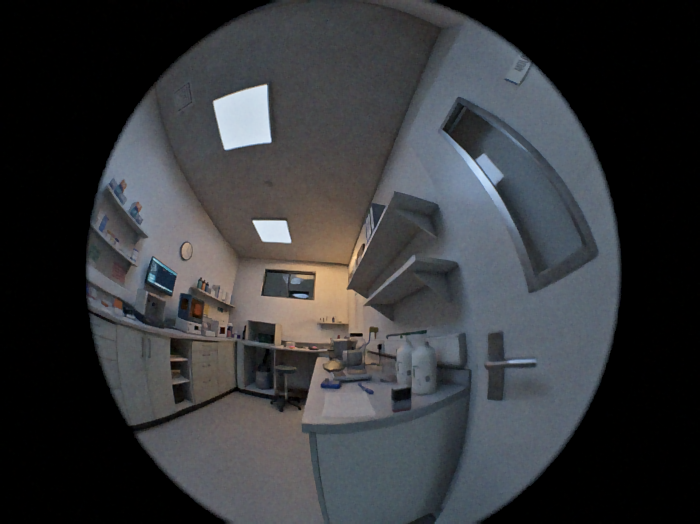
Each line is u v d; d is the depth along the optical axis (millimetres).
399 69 475
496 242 256
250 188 1482
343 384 609
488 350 245
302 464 587
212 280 1994
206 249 1773
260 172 1317
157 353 414
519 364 126
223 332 1745
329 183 1588
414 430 283
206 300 1807
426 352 458
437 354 525
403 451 250
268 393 1771
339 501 131
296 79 537
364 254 1072
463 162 326
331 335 2873
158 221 688
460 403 327
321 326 2829
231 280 2669
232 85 367
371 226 1023
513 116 99
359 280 1541
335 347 1367
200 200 1383
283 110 772
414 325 810
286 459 602
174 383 511
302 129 979
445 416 306
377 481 191
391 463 228
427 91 503
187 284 1345
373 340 1328
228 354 1650
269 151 1116
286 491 258
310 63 428
